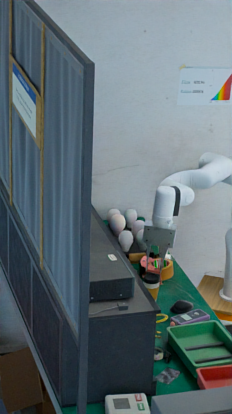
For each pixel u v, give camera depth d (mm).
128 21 4527
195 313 4008
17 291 4087
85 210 2951
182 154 4851
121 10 4498
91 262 3523
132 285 3446
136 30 4553
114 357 3440
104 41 4533
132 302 3454
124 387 3499
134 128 4734
